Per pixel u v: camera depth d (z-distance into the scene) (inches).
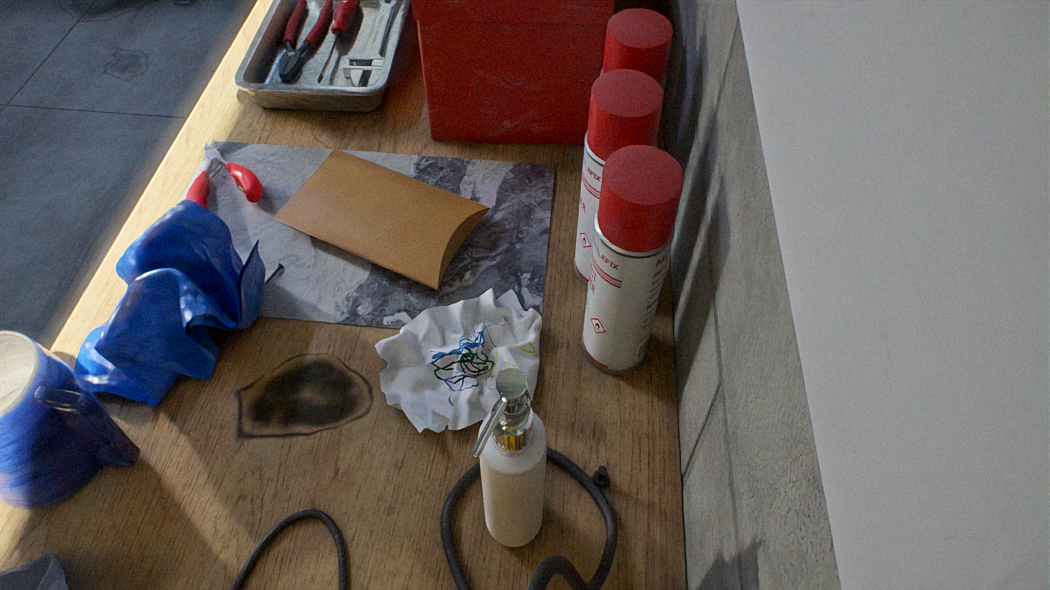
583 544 21.19
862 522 6.95
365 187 29.11
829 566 10.42
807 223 9.15
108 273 28.00
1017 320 4.81
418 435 23.48
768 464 13.69
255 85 32.80
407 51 37.08
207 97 34.90
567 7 27.13
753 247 15.90
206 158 32.06
